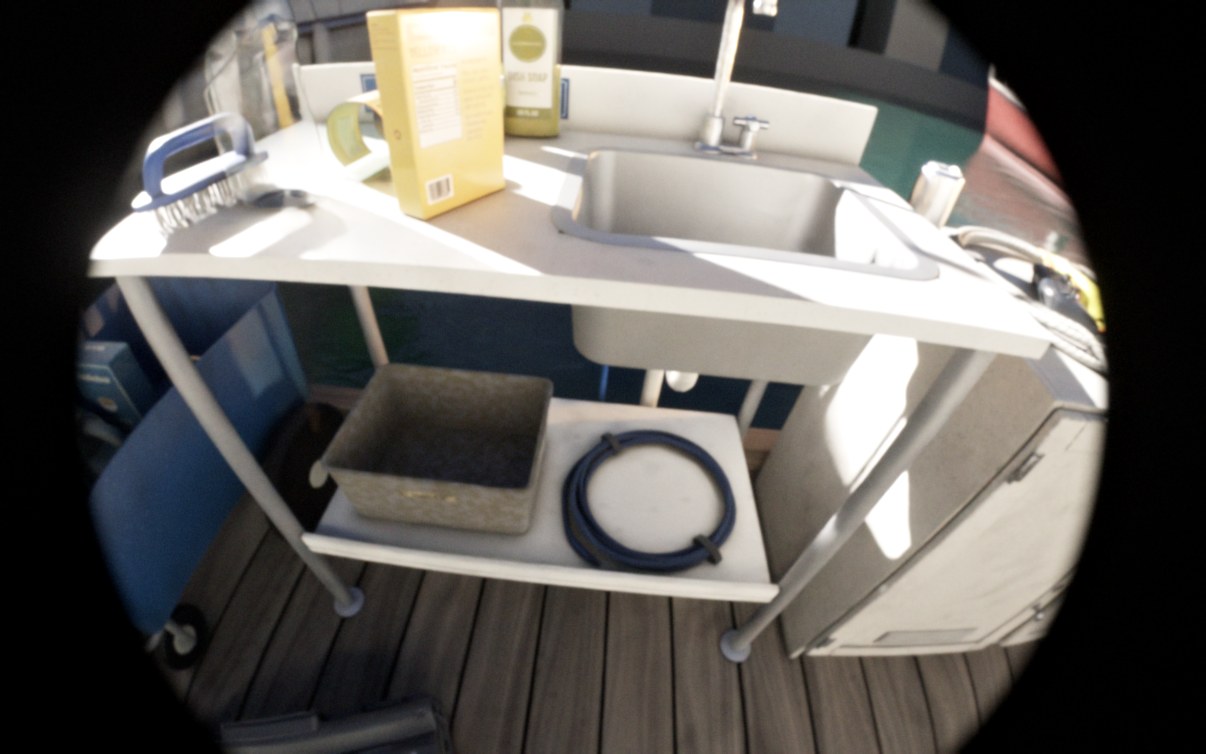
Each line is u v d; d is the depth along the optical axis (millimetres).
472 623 966
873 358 763
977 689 865
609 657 930
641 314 455
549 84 589
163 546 641
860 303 340
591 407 1073
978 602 699
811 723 848
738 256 382
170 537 658
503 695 861
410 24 301
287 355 950
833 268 381
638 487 911
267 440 914
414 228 387
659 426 1041
